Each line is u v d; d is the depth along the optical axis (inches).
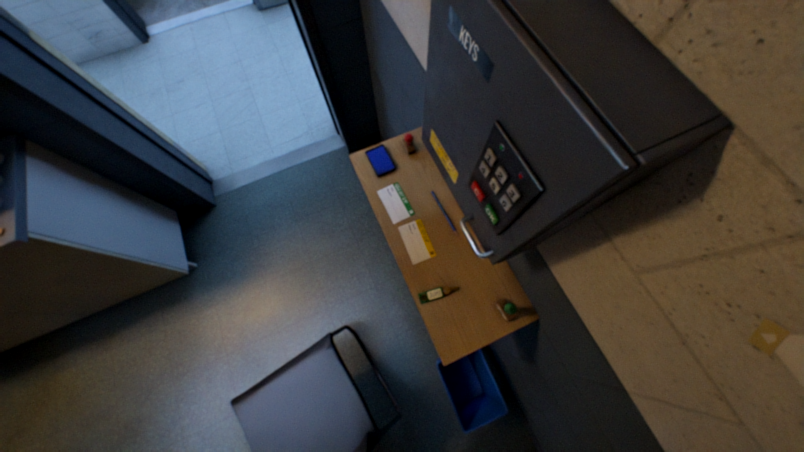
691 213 13.10
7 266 42.28
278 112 86.88
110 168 54.84
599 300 21.57
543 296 29.53
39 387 63.85
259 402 45.75
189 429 60.60
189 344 66.06
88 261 48.91
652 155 10.09
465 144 21.18
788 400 12.53
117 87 91.48
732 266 12.46
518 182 16.09
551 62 11.67
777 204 10.30
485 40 14.28
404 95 45.53
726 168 11.25
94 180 53.18
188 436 60.19
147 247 58.74
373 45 50.32
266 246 73.27
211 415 61.34
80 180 50.38
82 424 61.34
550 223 15.47
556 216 14.69
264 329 66.76
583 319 24.52
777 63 8.99
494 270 33.97
